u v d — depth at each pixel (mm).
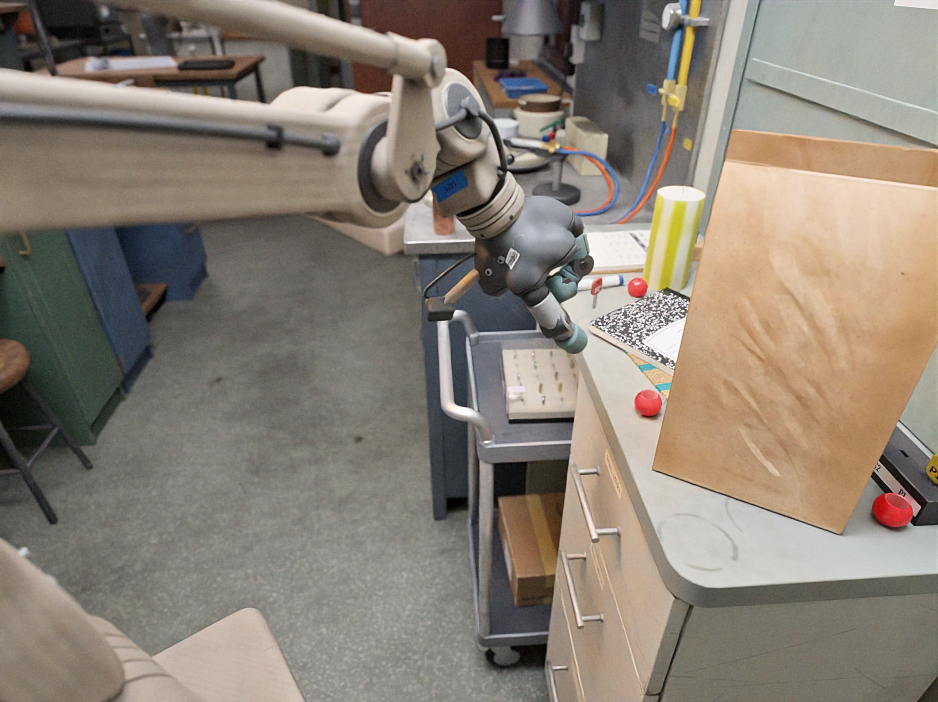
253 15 235
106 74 3528
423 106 365
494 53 2860
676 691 636
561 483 1614
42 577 284
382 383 2377
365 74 4264
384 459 2013
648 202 1479
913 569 530
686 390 567
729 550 548
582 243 559
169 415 2216
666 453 613
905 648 619
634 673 671
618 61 1664
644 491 610
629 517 666
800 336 491
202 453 2043
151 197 261
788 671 629
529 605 1380
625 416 710
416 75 334
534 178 1656
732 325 516
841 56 768
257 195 309
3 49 2488
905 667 641
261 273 3227
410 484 1916
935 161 418
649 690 635
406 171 367
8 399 1950
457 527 1770
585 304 942
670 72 1242
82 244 2024
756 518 579
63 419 2009
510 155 1411
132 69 3686
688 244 933
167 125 250
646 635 625
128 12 8005
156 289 2856
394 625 1509
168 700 337
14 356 1637
